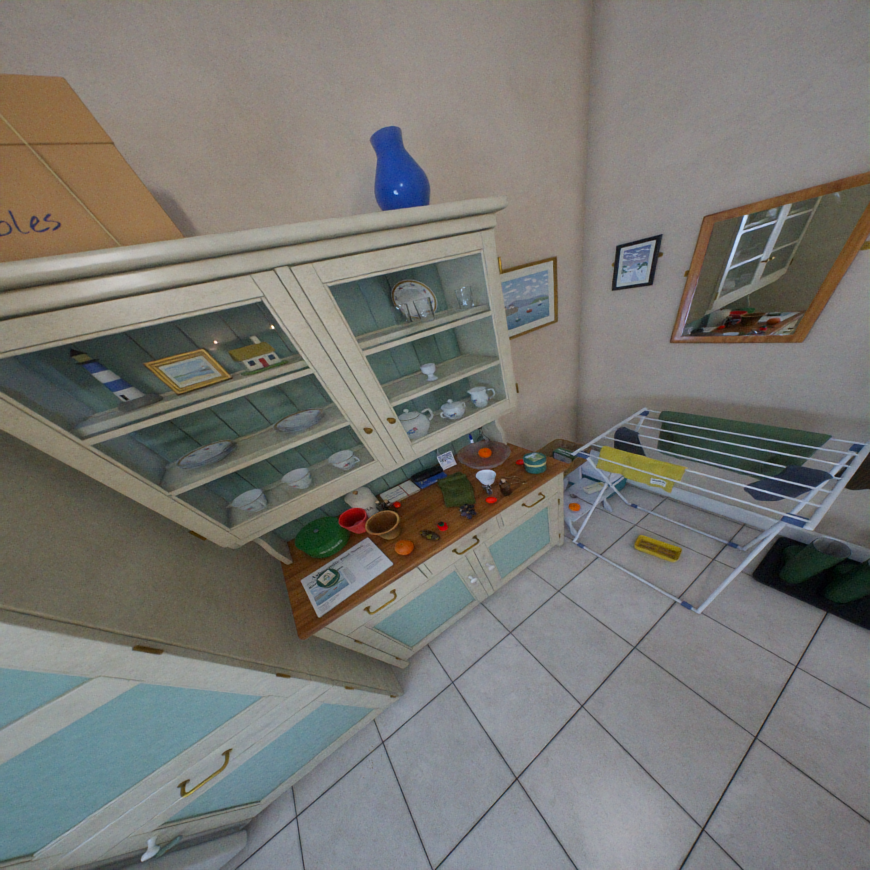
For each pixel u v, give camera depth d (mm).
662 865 753
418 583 996
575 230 1193
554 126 946
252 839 954
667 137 894
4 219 360
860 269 795
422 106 742
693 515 1633
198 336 699
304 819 966
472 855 831
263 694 667
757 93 741
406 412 977
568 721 1026
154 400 596
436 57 712
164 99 538
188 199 610
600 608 1323
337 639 900
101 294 432
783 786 813
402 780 993
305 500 802
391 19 642
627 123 936
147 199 414
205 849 822
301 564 1004
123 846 654
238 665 581
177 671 502
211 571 725
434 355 1081
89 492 582
